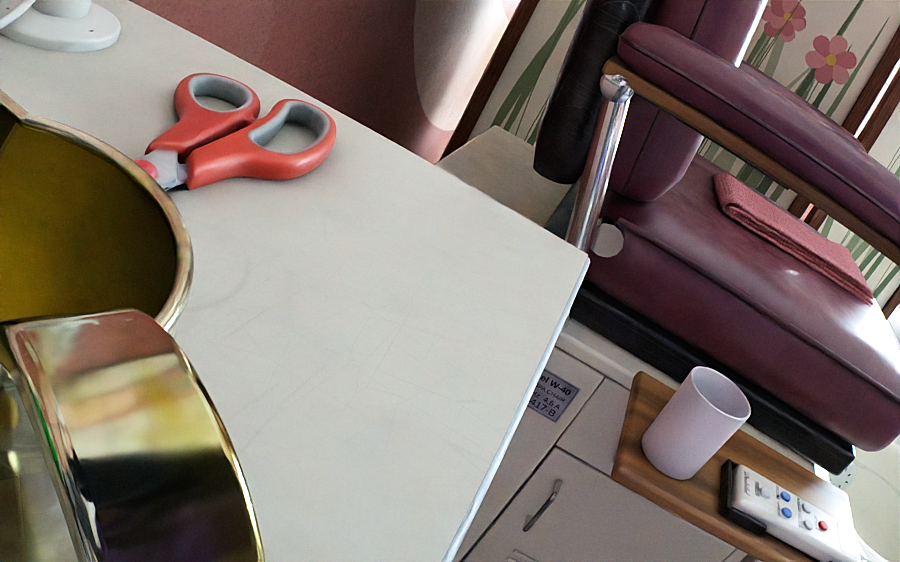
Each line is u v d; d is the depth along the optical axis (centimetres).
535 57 148.6
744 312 76.9
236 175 26.3
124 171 9.9
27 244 11.2
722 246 80.7
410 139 145.2
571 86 74.7
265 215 25.3
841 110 130.0
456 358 23.3
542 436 88.1
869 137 128.0
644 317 84.6
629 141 75.0
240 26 63.5
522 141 135.4
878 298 149.4
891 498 124.6
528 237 33.6
